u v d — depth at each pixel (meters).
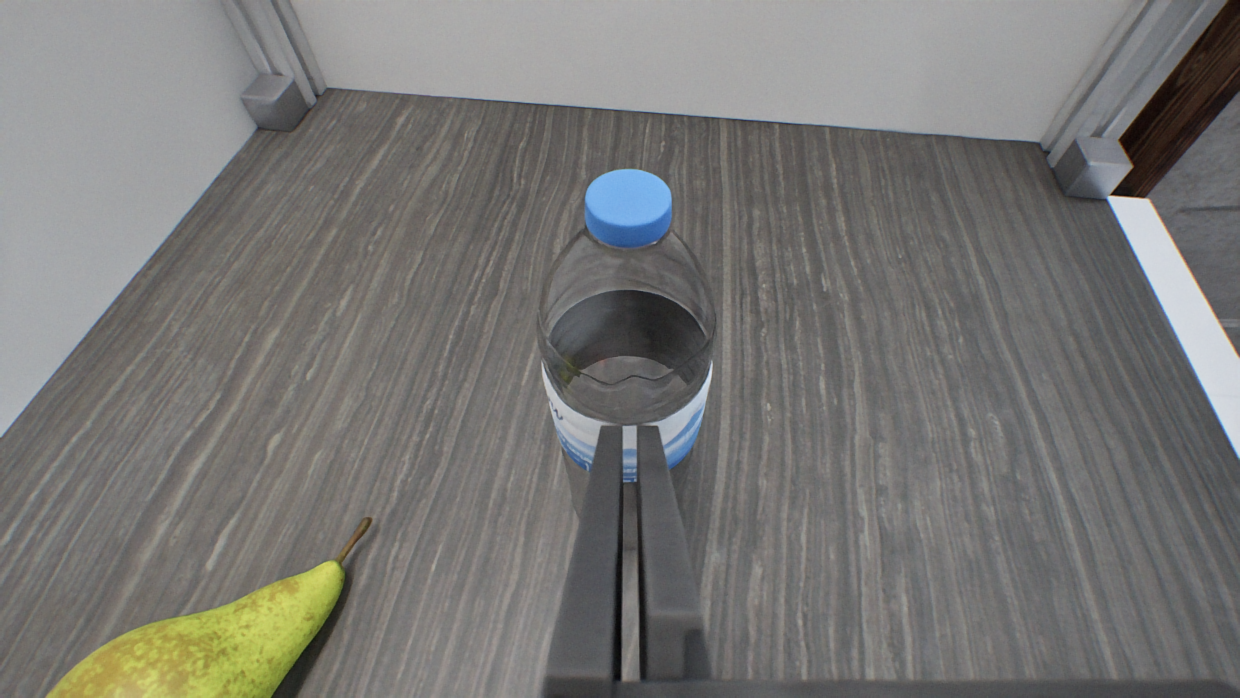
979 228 0.372
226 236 0.368
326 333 0.324
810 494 0.271
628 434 0.156
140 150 0.343
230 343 0.320
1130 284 0.345
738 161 0.411
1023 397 0.301
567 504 0.268
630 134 0.429
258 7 0.386
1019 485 0.273
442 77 0.443
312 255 0.358
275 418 0.294
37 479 0.275
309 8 0.413
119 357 0.315
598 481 0.083
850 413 0.295
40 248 0.295
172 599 0.244
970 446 0.285
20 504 0.268
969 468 0.278
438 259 0.357
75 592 0.246
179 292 0.341
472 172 0.404
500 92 0.447
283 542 0.258
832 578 0.249
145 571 0.251
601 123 0.437
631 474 0.179
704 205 0.385
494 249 0.361
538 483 0.274
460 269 0.352
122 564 0.253
